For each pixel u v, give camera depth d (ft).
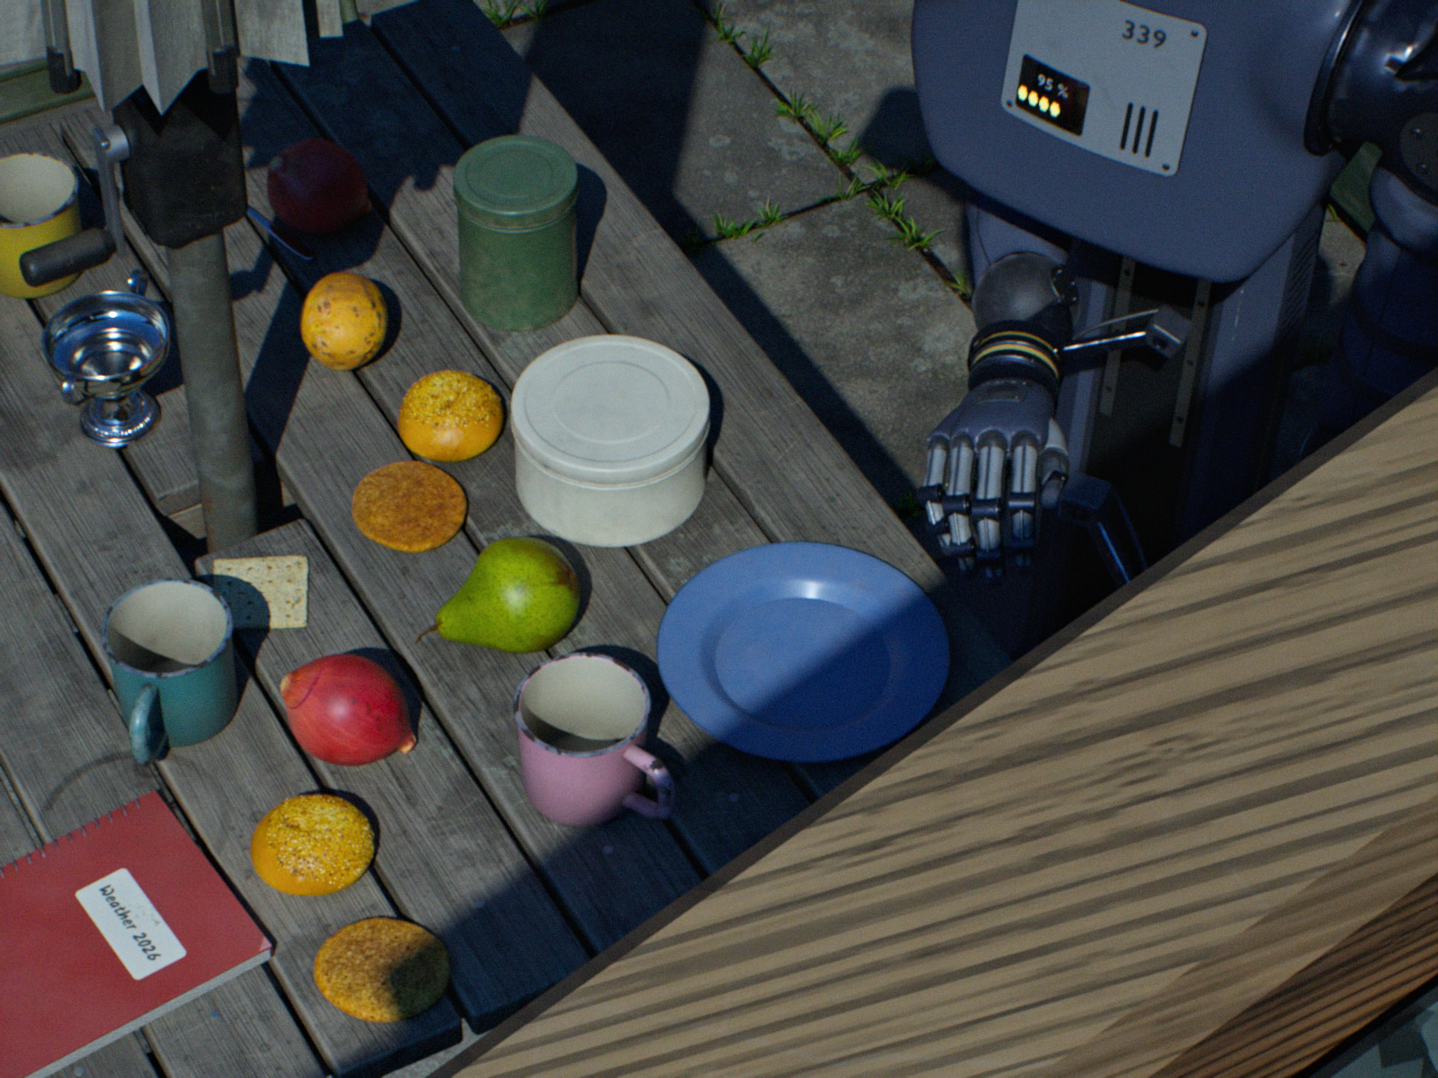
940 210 11.253
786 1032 0.440
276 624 6.845
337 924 6.400
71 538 6.998
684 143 11.434
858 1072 0.434
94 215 7.632
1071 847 0.437
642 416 6.907
